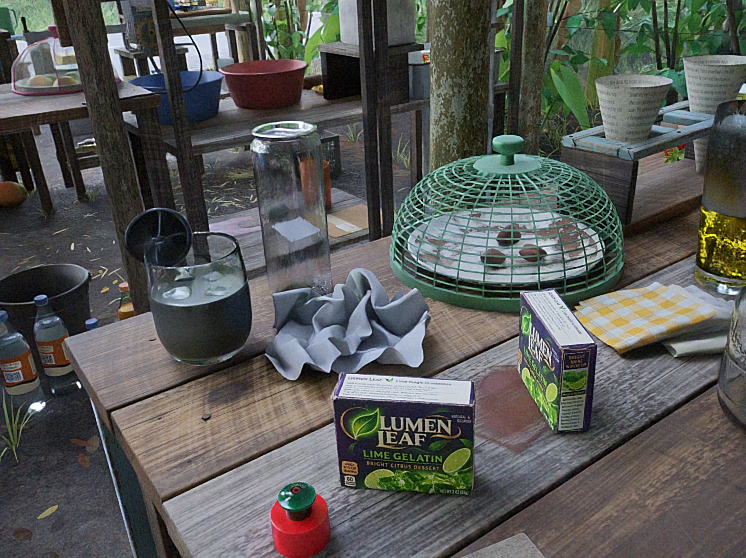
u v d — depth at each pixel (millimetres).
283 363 569
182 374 572
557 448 468
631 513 413
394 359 555
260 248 2327
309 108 2307
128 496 712
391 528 410
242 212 2663
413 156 3086
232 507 432
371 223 2361
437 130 911
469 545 397
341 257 777
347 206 2672
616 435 478
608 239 766
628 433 480
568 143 808
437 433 410
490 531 406
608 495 427
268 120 2167
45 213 3538
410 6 2204
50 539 1546
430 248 769
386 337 589
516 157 728
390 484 433
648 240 782
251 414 518
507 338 604
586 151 794
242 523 419
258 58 4058
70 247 3131
